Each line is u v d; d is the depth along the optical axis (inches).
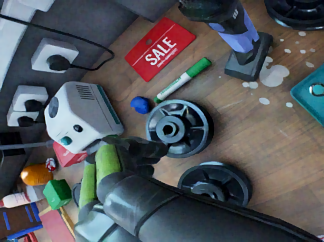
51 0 8.07
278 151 10.44
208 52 12.81
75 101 15.01
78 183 21.04
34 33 13.01
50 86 20.10
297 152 9.80
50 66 14.51
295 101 9.84
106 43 18.28
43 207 31.39
